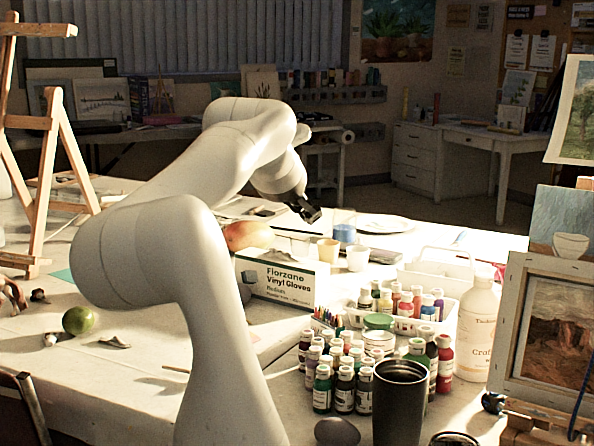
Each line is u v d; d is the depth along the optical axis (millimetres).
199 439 573
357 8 5693
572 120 1179
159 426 1330
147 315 1790
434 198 5583
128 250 539
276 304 1868
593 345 1188
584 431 1171
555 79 4819
